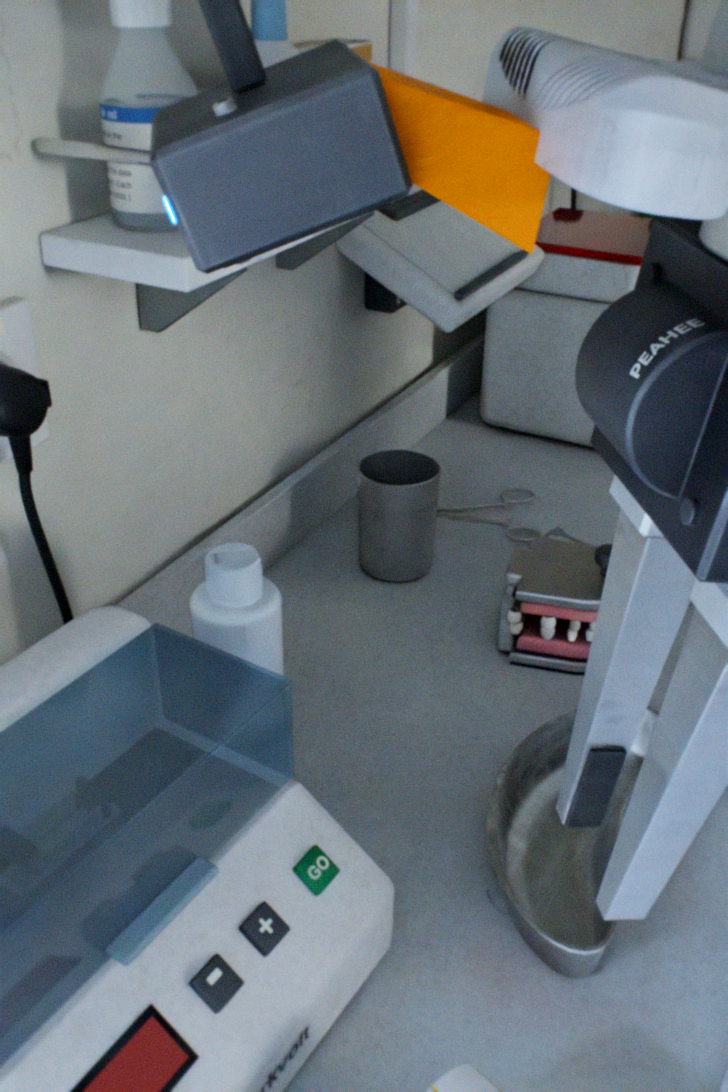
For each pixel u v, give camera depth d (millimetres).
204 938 462
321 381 904
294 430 884
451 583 847
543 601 720
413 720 702
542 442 1077
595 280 979
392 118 182
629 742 322
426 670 749
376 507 812
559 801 339
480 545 899
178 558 780
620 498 293
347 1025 509
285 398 858
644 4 1432
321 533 914
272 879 494
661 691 731
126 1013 429
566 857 599
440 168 194
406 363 1049
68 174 586
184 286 543
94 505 679
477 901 574
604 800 331
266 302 796
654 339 225
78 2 560
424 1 891
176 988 444
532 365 1033
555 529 890
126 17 530
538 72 201
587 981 531
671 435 227
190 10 639
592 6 1255
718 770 268
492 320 1033
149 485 726
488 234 946
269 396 835
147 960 445
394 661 758
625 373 228
